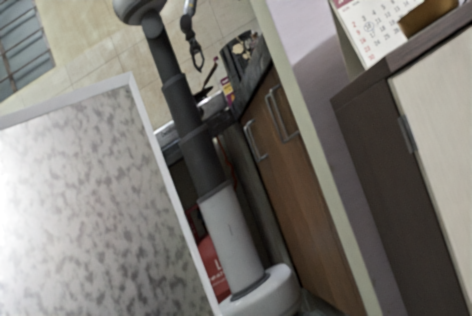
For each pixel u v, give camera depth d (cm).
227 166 325.7
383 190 109.9
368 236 123.4
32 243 93.6
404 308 123.1
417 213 97.0
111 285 102.6
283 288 210.7
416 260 105.1
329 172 124.2
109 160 110.5
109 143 111.7
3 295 87.2
